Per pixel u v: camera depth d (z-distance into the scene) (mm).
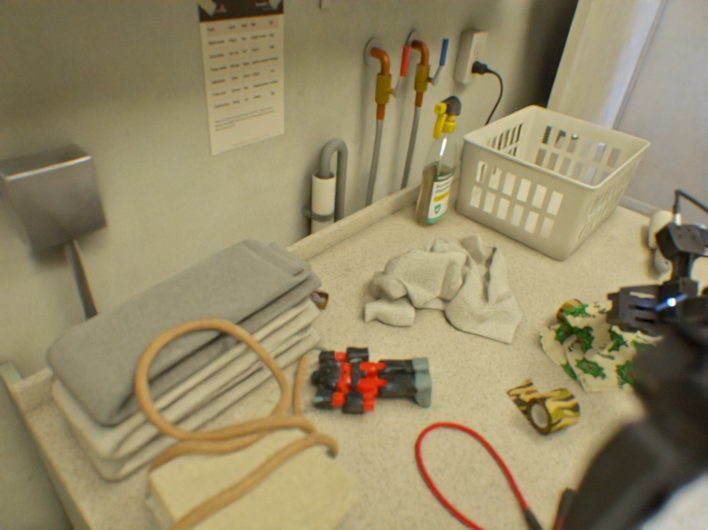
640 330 705
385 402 690
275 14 782
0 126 571
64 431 616
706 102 2754
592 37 1360
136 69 658
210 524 429
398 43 1041
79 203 628
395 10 990
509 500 588
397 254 985
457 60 1236
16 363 709
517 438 659
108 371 518
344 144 978
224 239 910
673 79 2818
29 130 595
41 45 567
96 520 534
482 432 662
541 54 1604
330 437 517
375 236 1032
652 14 1772
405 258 811
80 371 519
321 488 463
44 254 672
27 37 554
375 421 664
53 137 618
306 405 676
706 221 2964
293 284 665
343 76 960
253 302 623
